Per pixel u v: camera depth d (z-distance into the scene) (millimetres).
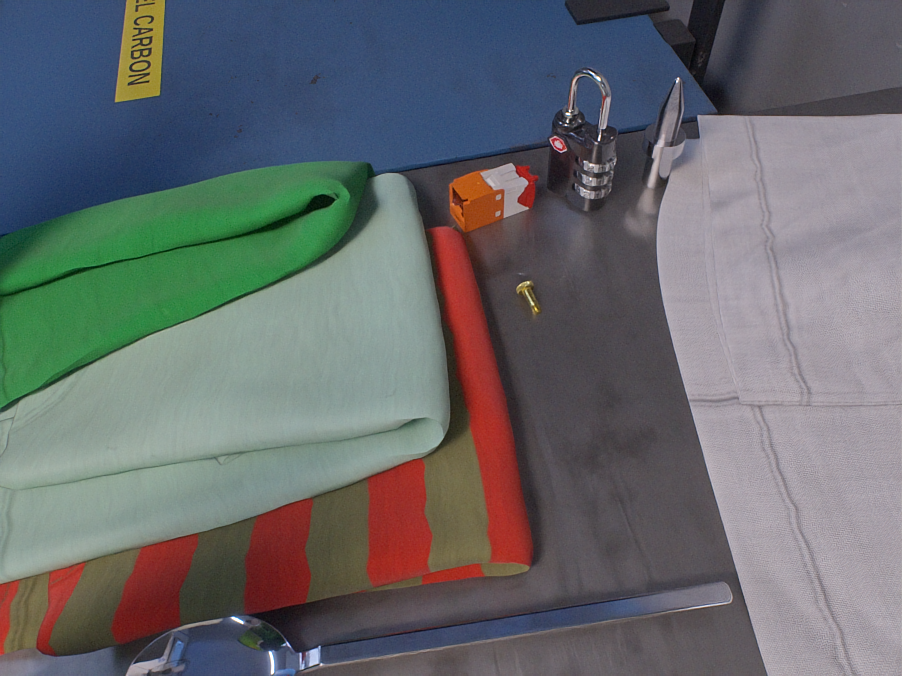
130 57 521
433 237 317
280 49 519
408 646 218
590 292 313
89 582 233
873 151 351
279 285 294
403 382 248
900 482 252
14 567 234
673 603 221
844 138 358
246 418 246
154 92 494
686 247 323
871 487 251
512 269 323
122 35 541
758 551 239
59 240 319
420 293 280
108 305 293
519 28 521
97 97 494
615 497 256
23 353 292
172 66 513
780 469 256
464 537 230
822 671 217
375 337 268
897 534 241
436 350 262
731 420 268
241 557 229
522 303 311
